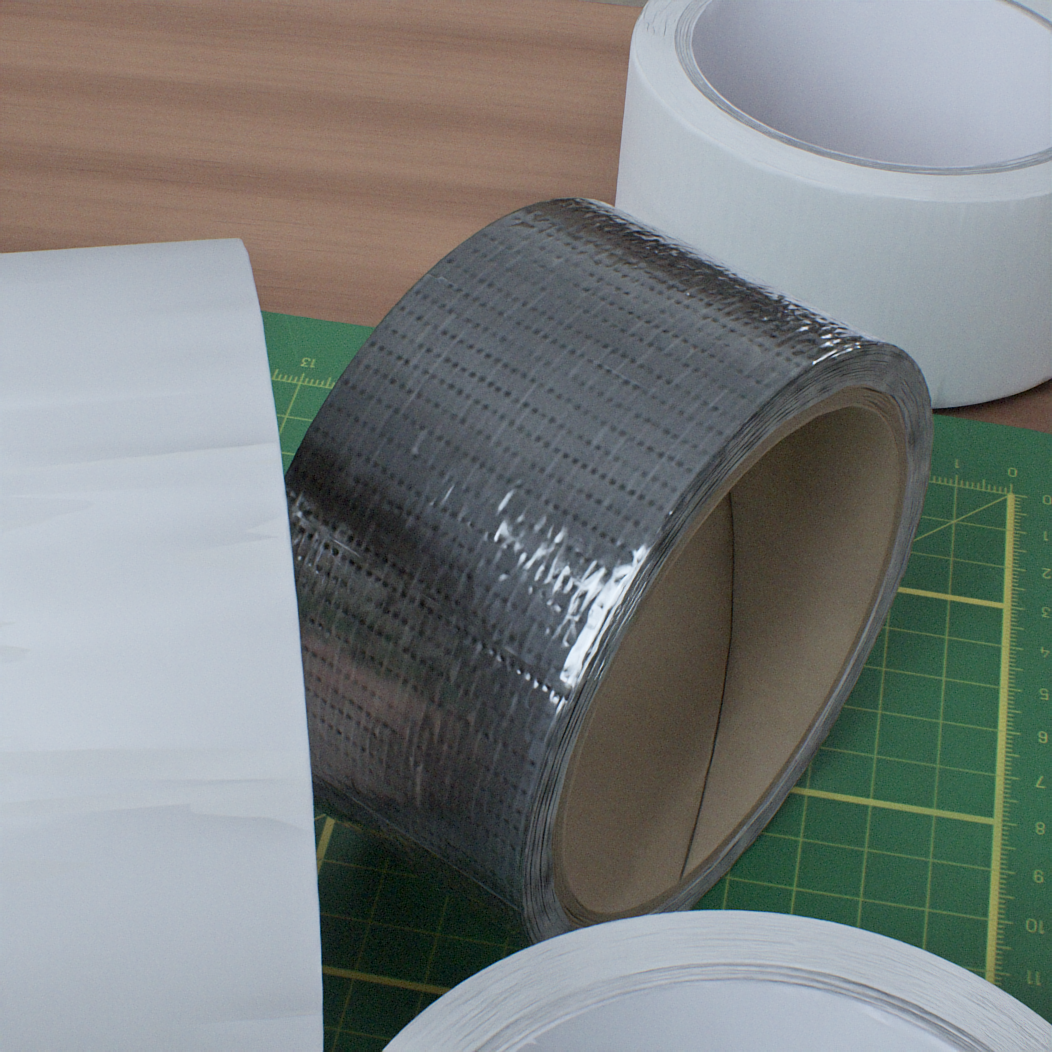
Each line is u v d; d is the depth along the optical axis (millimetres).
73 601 250
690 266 318
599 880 341
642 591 289
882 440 336
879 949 292
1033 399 458
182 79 529
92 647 250
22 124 513
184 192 496
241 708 251
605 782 361
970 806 374
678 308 307
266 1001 261
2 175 498
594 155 514
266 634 253
